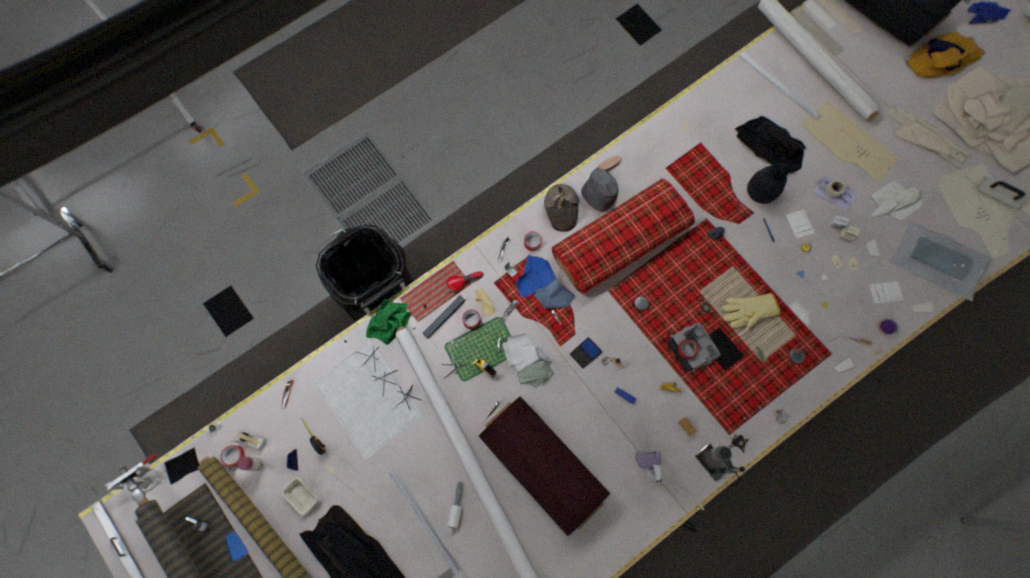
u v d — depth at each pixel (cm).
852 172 392.9
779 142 389.5
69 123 187.4
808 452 439.6
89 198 490.5
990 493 433.9
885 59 411.3
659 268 378.8
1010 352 455.8
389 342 368.5
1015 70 407.2
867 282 375.8
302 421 357.5
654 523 343.8
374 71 515.7
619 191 391.5
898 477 436.1
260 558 341.4
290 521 345.7
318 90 511.7
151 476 351.5
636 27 524.0
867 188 390.2
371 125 504.5
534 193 488.6
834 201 388.2
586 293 375.6
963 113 399.1
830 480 435.1
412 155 498.0
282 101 509.5
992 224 383.5
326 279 371.9
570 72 514.7
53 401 453.2
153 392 454.0
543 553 340.5
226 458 353.7
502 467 351.3
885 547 425.6
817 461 438.1
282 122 504.9
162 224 485.0
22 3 530.5
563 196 375.6
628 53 518.3
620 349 367.1
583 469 339.9
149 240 482.0
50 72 175.8
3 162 185.3
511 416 345.3
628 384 362.1
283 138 501.5
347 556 326.4
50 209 488.4
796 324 369.8
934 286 374.9
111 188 492.4
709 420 356.9
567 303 372.7
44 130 185.9
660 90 509.2
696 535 426.9
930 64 407.1
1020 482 435.8
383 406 360.0
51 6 530.3
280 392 362.7
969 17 416.8
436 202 488.1
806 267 378.4
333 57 519.0
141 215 486.9
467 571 338.6
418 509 346.1
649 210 372.7
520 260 381.0
